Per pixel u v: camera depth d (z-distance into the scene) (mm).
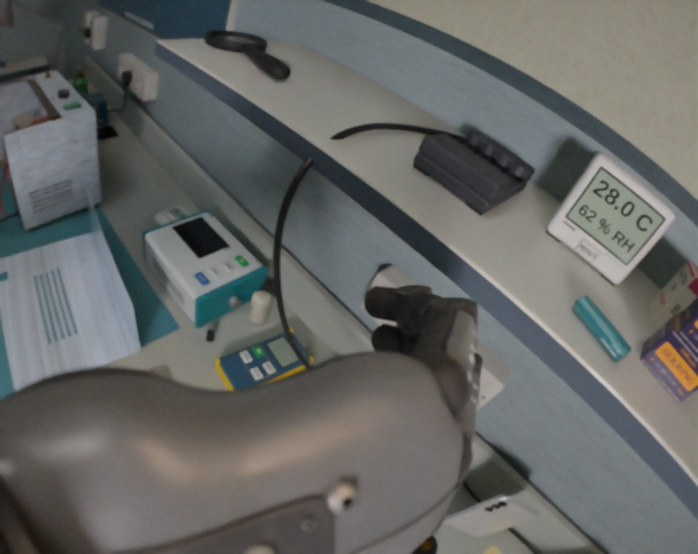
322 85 397
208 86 348
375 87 457
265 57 370
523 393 494
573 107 326
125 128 1092
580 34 287
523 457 527
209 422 56
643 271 330
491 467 547
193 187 894
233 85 326
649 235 237
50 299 600
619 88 284
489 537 533
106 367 59
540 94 345
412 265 558
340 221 628
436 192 280
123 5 890
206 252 698
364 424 65
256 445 57
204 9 642
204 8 641
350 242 630
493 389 483
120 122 1111
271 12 553
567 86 322
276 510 54
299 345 677
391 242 570
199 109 806
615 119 300
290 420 61
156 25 790
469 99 404
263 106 306
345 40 485
